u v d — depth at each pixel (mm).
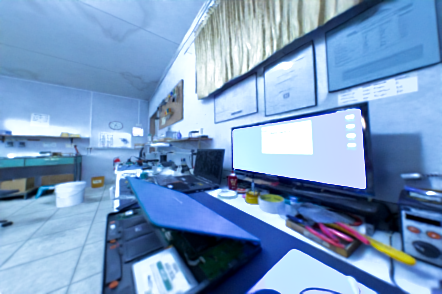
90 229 1338
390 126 382
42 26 1445
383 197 389
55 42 1661
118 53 1861
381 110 395
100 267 906
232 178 667
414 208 251
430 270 231
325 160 415
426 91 338
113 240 299
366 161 345
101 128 3039
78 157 2591
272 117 677
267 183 585
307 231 316
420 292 196
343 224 309
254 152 633
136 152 3400
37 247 1097
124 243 291
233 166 745
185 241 299
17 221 1500
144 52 1846
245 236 256
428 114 335
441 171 320
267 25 654
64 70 2248
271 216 418
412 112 353
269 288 200
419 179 311
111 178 3094
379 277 219
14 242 1159
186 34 1556
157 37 1600
